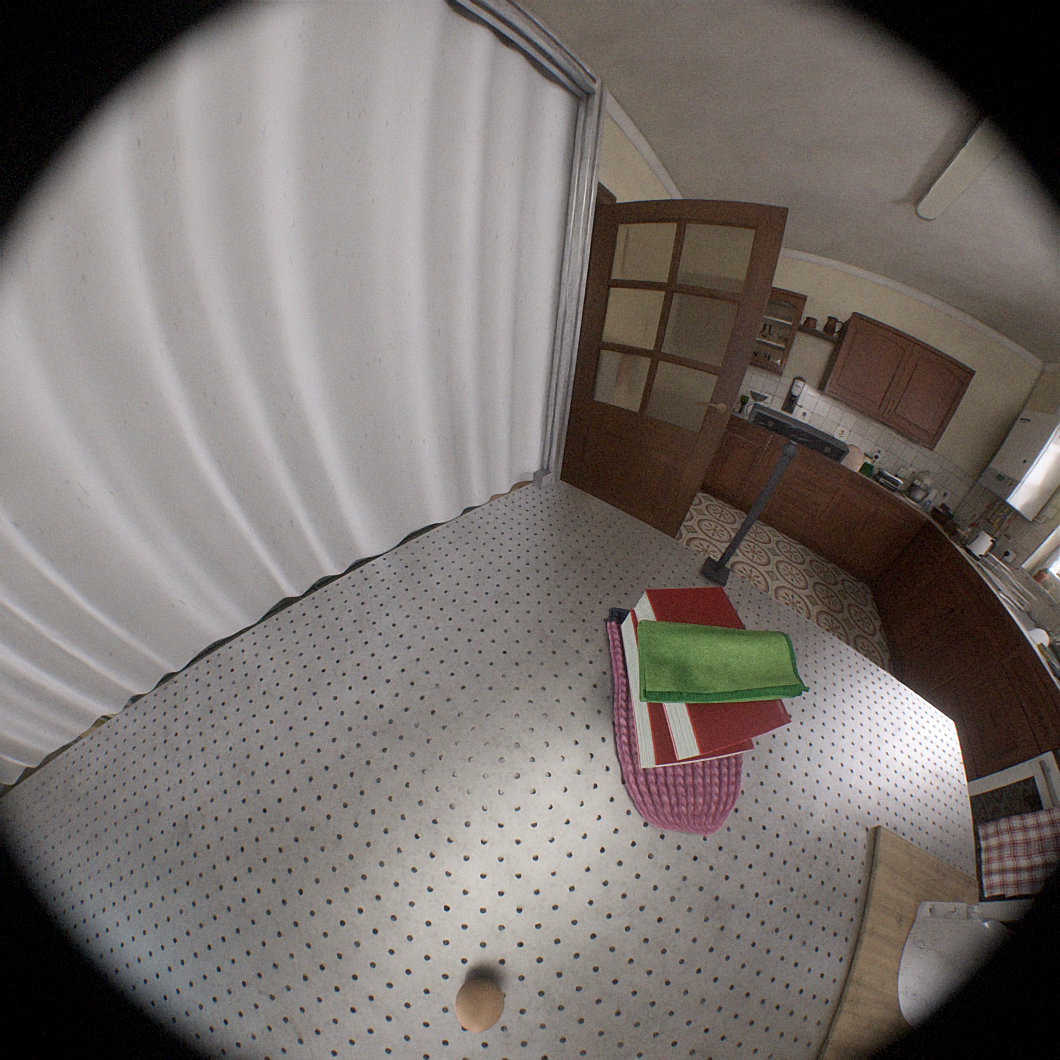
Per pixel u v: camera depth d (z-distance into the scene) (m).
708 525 2.150
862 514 1.515
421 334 0.327
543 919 0.122
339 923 0.085
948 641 0.600
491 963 0.084
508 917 0.122
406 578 0.438
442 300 0.320
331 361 0.259
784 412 2.051
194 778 0.128
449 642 0.357
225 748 0.172
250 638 0.295
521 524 0.583
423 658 0.333
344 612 0.368
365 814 0.177
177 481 0.176
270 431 0.246
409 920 0.106
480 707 0.293
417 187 0.184
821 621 1.353
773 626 0.403
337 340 0.252
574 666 0.346
